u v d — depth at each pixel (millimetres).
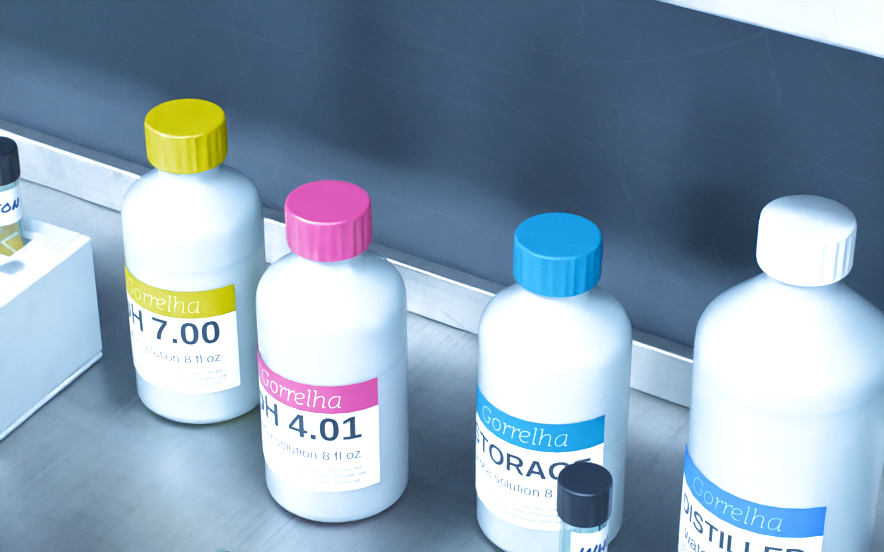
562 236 800
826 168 854
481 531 866
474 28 914
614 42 880
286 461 859
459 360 964
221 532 867
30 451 911
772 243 733
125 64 1036
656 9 862
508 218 953
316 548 858
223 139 877
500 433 824
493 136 936
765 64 847
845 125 840
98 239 1050
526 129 925
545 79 907
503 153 938
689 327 928
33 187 1091
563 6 885
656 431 921
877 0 546
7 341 901
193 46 1007
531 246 795
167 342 903
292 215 815
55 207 1075
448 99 940
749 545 775
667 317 932
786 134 856
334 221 810
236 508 879
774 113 855
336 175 996
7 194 912
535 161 930
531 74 910
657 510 877
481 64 921
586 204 926
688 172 890
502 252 964
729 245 896
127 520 873
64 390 947
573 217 811
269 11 972
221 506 880
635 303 937
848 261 737
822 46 829
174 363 907
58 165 1077
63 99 1071
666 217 907
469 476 896
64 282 925
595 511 724
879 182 844
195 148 867
